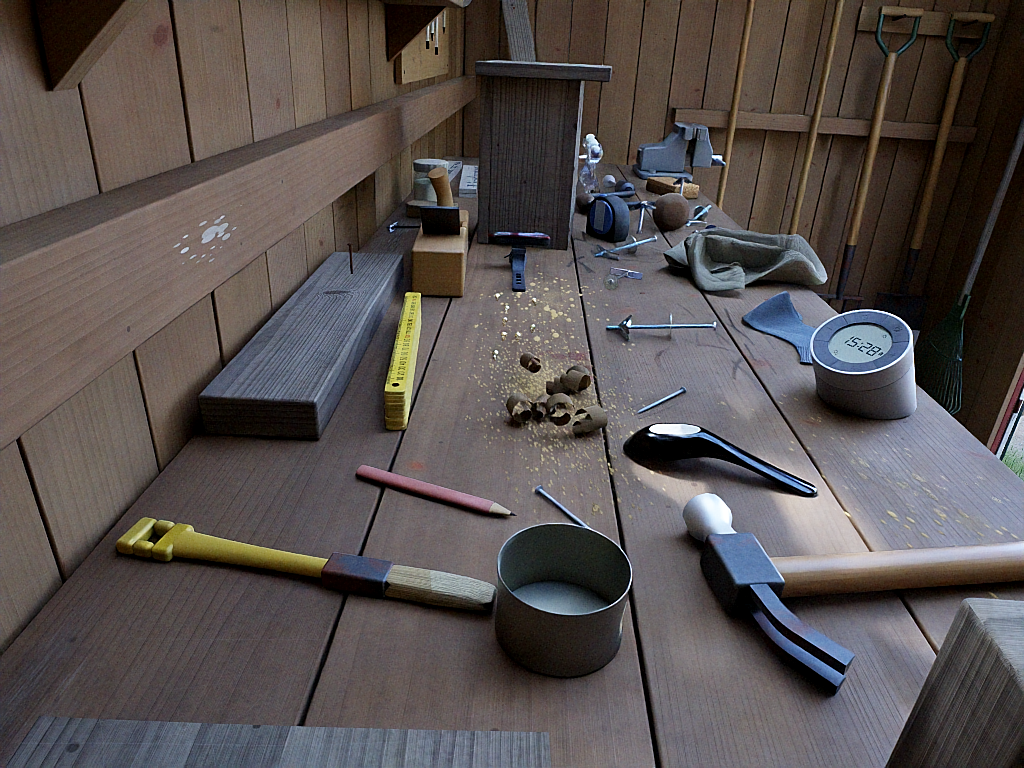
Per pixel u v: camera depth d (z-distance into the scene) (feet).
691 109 7.435
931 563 1.262
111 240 1.104
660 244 3.598
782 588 1.191
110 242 1.101
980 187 7.359
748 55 7.343
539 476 1.596
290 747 0.877
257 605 1.197
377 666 1.088
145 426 1.517
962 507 1.547
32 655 1.073
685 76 7.462
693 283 3.004
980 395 7.202
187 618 1.162
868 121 7.375
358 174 2.674
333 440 1.705
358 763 0.862
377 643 1.131
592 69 2.979
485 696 1.046
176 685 1.039
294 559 1.255
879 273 8.330
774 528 1.454
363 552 1.334
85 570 1.253
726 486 1.591
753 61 7.367
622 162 7.893
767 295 2.896
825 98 7.495
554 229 3.366
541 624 1.043
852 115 7.553
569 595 1.241
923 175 7.806
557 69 3.000
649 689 1.073
